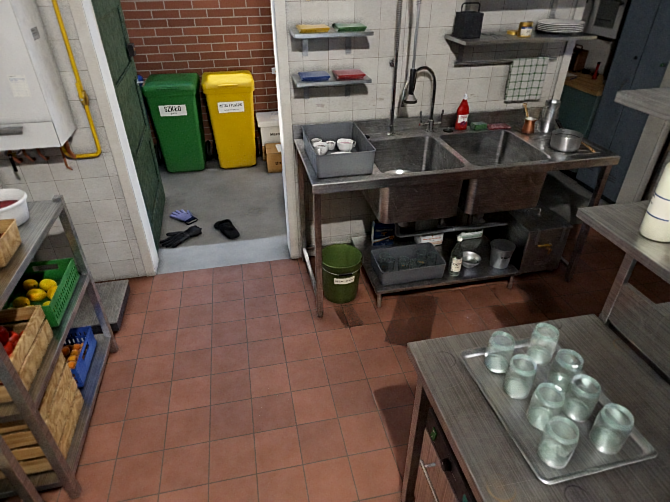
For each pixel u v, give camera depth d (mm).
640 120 3574
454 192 2521
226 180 4473
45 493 1890
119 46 3112
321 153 2551
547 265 3105
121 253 3023
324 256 2911
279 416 2190
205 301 2917
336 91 2741
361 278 3113
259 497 1867
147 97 4143
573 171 4328
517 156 2867
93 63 2396
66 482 1812
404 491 1796
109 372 2429
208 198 4146
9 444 1732
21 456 1768
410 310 2833
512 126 3023
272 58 4674
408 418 2177
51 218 1920
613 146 3858
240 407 2235
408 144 2875
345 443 2068
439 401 1195
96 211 2836
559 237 2984
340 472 1954
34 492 1664
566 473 1028
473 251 3134
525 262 3047
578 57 4452
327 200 3126
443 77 2831
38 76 2138
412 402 2254
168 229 3683
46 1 2226
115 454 2032
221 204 4045
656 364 1301
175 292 2997
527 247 2978
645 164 3551
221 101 4283
